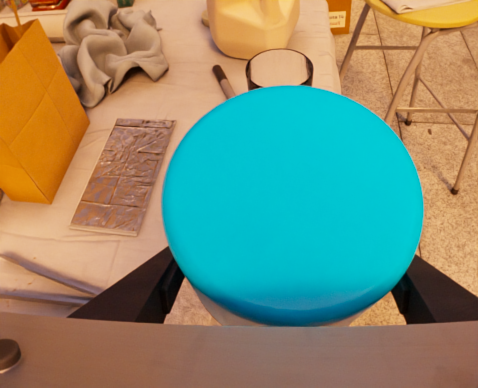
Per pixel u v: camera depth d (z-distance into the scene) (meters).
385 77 1.871
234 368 0.055
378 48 1.298
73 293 0.544
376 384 0.050
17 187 0.612
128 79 0.802
